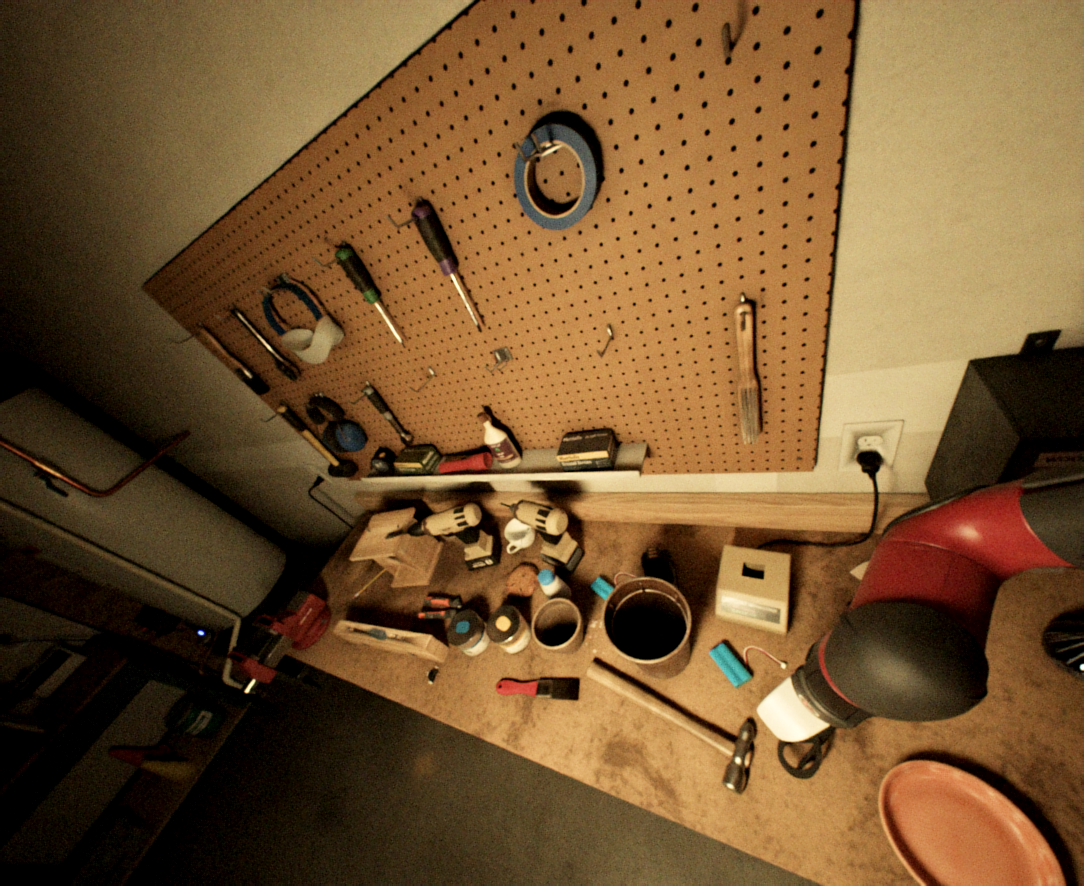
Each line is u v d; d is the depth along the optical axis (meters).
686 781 0.638
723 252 0.518
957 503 0.338
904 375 0.580
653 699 0.719
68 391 1.889
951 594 0.317
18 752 1.468
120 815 1.869
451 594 1.126
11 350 1.730
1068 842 0.463
